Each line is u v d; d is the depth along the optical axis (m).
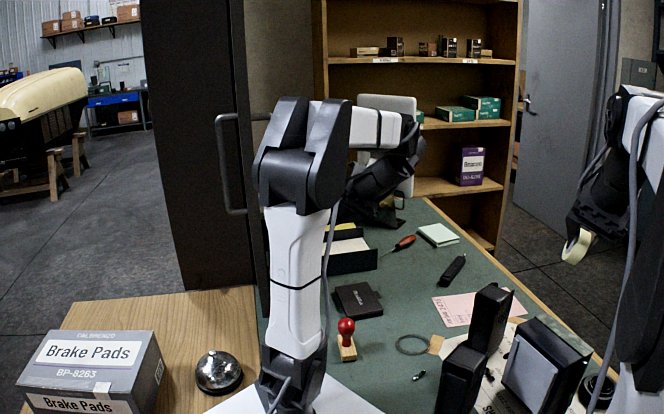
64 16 6.653
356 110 0.502
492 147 2.173
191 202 0.834
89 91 7.094
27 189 4.019
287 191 0.439
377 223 1.220
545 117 3.106
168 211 0.829
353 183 0.744
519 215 3.479
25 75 7.136
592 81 2.501
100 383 0.516
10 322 2.074
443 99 2.127
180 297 0.886
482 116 2.006
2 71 6.679
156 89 0.731
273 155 0.449
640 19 2.223
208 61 0.736
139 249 3.043
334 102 0.434
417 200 1.401
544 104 3.094
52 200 4.107
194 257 0.882
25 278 2.573
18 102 3.541
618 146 0.375
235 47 0.600
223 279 0.919
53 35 6.714
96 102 7.165
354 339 0.756
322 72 1.697
